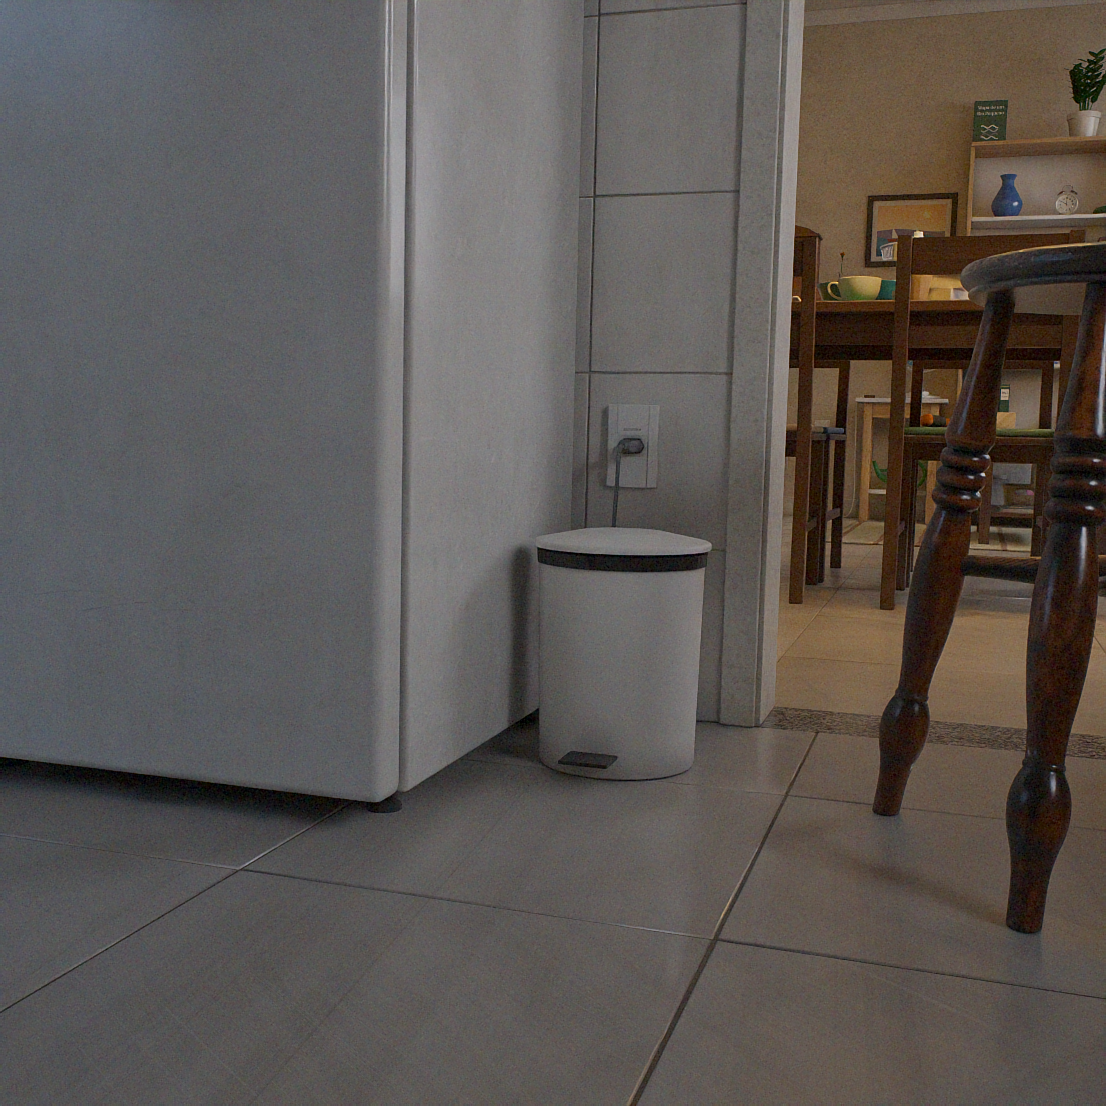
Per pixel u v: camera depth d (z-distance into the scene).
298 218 1.244
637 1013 0.919
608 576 1.501
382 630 1.260
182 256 1.288
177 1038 0.867
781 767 1.613
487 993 0.946
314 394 1.255
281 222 1.250
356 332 1.235
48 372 1.351
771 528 1.837
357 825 1.336
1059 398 2.958
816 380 6.689
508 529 1.591
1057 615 1.086
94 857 1.222
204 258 1.280
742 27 1.752
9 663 1.401
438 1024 0.895
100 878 1.166
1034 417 6.351
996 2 6.236
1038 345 2.959
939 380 6.496
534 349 1.650
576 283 1.811
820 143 6.578
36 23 1.318
